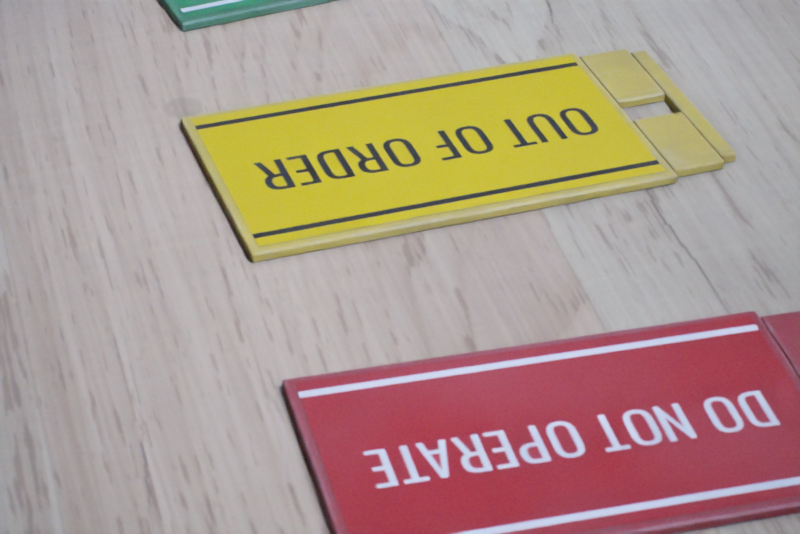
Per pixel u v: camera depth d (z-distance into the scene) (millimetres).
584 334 423
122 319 424
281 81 498
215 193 460
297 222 447
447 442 392
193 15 517
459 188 459
